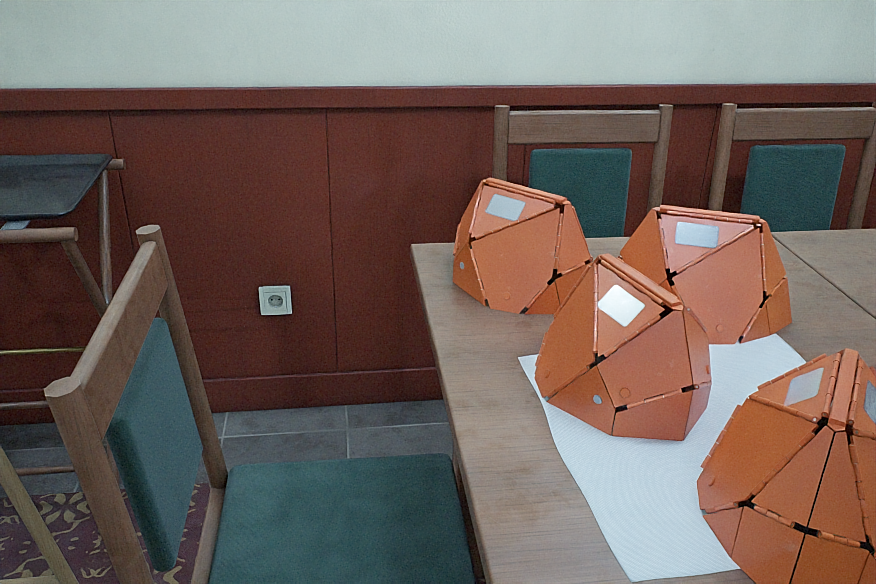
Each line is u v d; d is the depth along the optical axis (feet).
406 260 6.712
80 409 2.440
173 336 3.733
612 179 5.898
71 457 2.506
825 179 6.145
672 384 2.940
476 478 2.823
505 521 2.636
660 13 6.013
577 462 2.911
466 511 5.175
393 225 6.543
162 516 3.067
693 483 2.825
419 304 6.933
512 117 5.644
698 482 2.815
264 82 5.857
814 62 6.368
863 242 4.827
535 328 3.791
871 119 6.022
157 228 3.524
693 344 2.986
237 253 6.472
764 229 3.701
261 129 6.018
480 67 6.021
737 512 2.499
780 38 6.235
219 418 7.070
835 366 2.570
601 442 3.021
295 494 4.008
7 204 4.933
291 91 5.863
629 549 2.534
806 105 6.537
